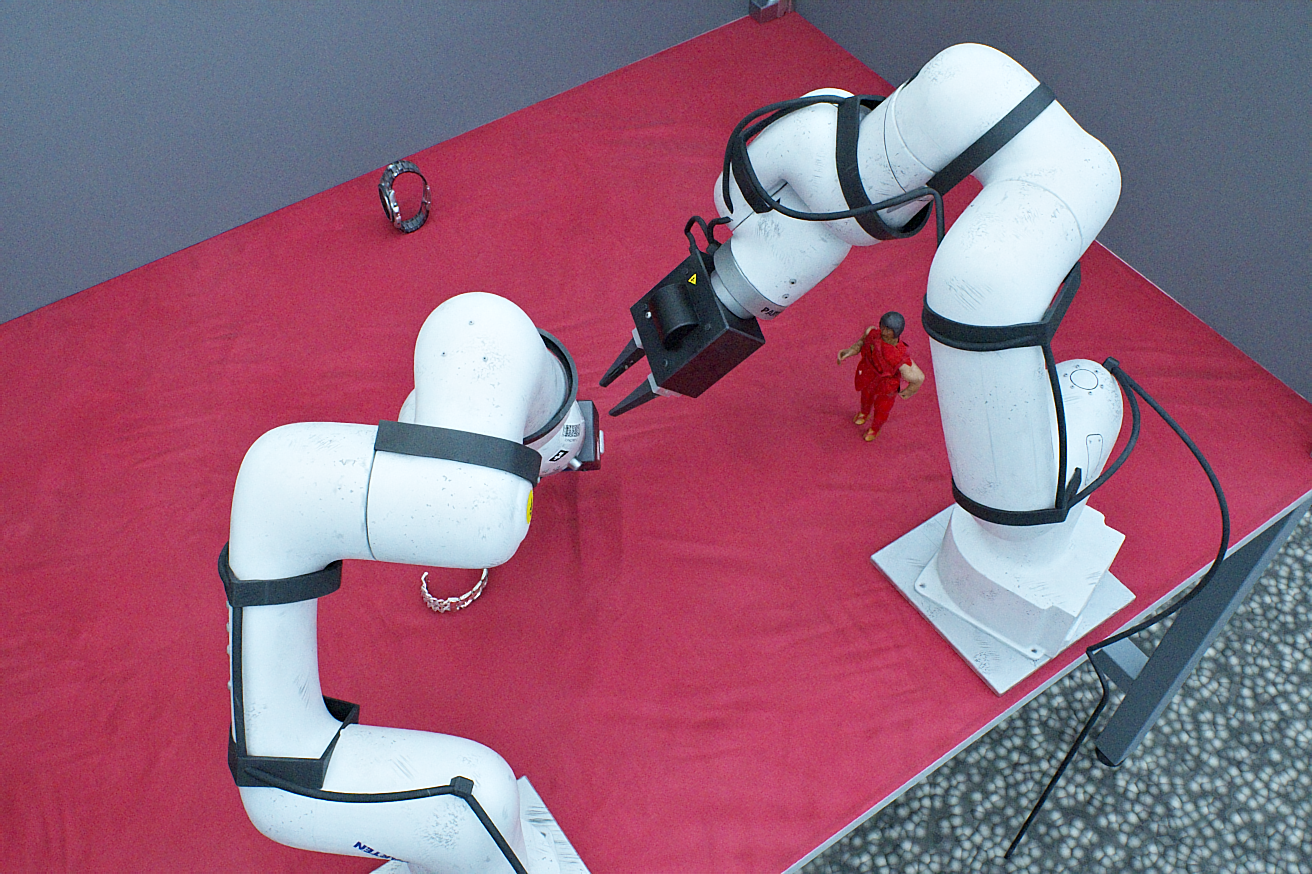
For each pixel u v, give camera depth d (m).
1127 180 1.416
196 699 1.128
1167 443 1.312
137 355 1.378
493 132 1.614
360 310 1.421
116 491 1.267
